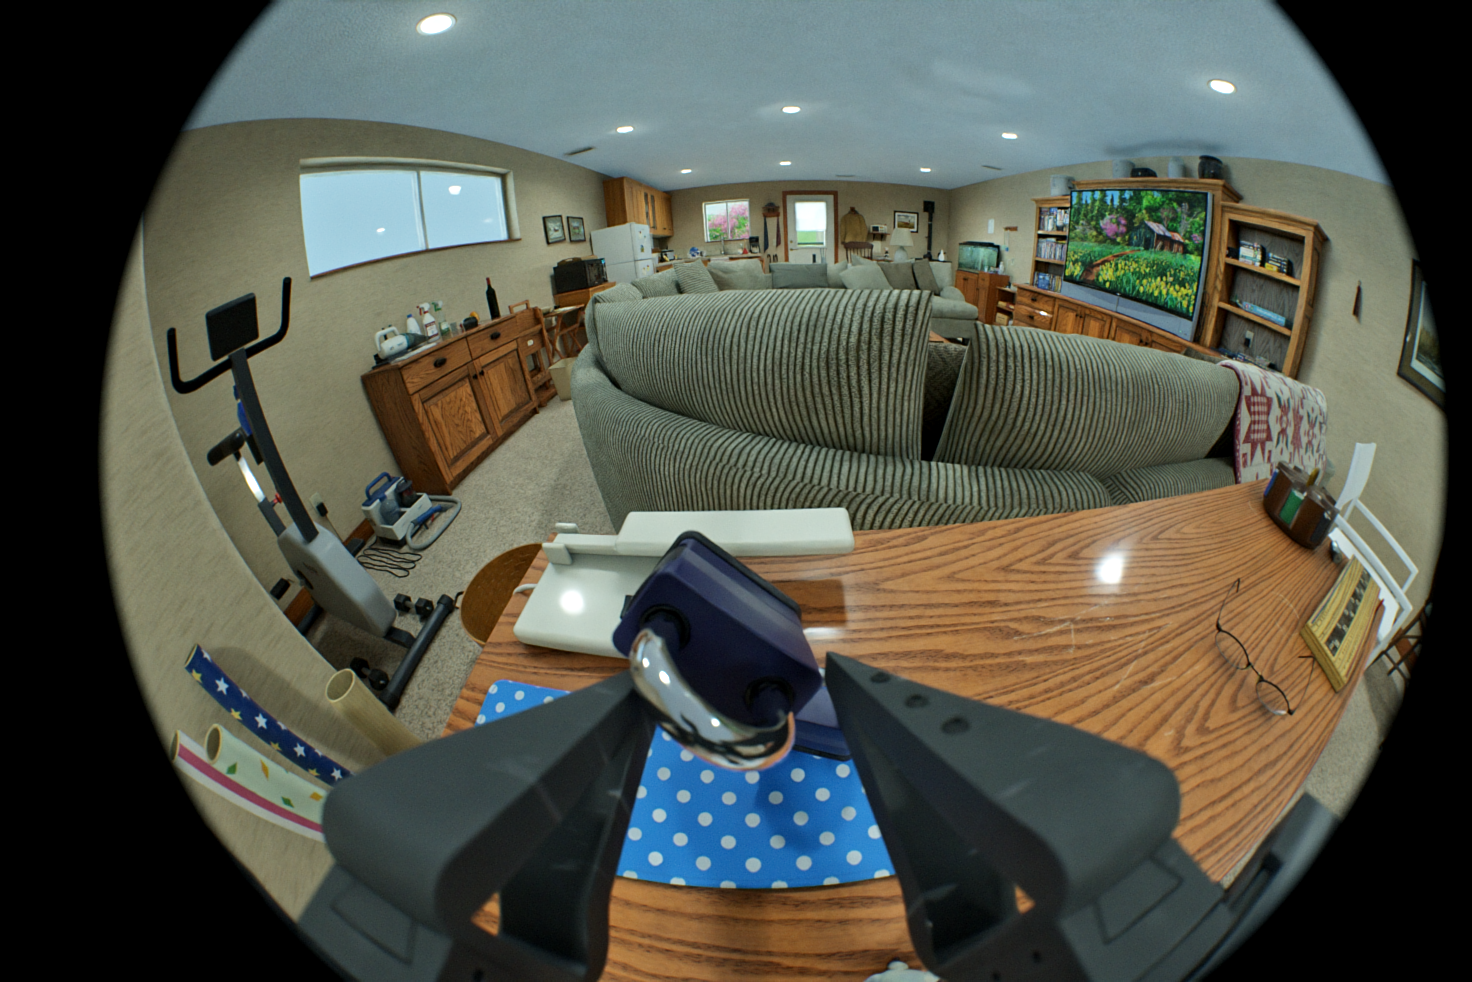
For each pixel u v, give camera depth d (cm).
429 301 175.5
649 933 9.0
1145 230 178.8
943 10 91.6
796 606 13.8
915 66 157.6
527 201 262.0
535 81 133.0
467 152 172.0
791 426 57.9
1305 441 40.2
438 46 62.0
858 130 308.6
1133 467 47.4
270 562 66.8
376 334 125.1
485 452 203.3
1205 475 43.3
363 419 132.6
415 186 145.6
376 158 99.7
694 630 8.6
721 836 14.4
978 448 52.6
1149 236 176.7
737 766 5.5
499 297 249.3
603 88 170.0
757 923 10.1
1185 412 40.1
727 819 15.3
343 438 118.8
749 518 30.7
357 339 123.1
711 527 29.9
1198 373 40.7
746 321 54.9
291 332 78.8
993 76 146.7
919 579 31.0
